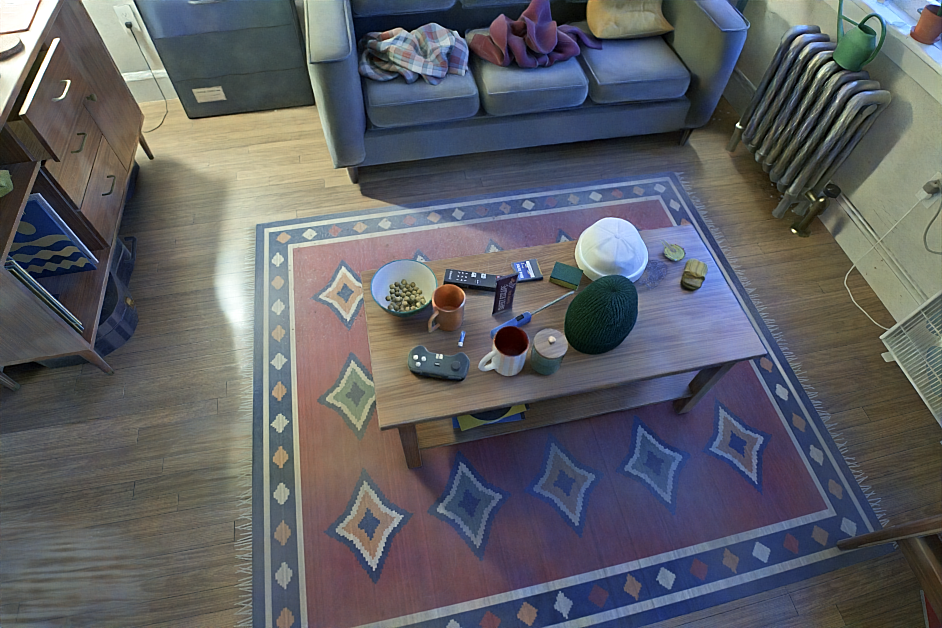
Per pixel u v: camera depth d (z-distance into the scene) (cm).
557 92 200.8
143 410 162.2
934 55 157.7
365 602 134.9
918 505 153.3
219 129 238.4
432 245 202.9
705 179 230.4
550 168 230.5
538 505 150.2
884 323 190.5
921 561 119.6
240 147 231.9
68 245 156.1
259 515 145.9
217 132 237.2
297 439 158.6
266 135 236.9
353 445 158.2
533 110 205.3
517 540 144.8
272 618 131.9
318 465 154.4
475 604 135.6
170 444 156.6
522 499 151.1
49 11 151.9
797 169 204.4
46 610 130.5
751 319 188.8
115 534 141.7
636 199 220.9
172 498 147.9
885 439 164.9
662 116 222.3
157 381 167.9
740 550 144.8
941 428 167.6
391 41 193.6
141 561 138.3
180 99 232.5
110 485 149.0
